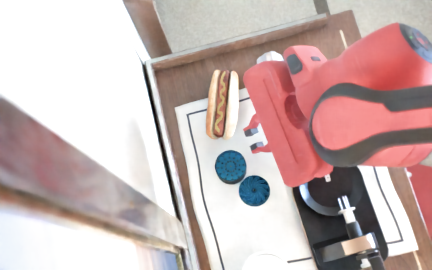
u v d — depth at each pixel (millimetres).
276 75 828
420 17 2113
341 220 1059
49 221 313
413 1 2129
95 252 393
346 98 629
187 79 1190
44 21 492
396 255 1075
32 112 395
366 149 617
